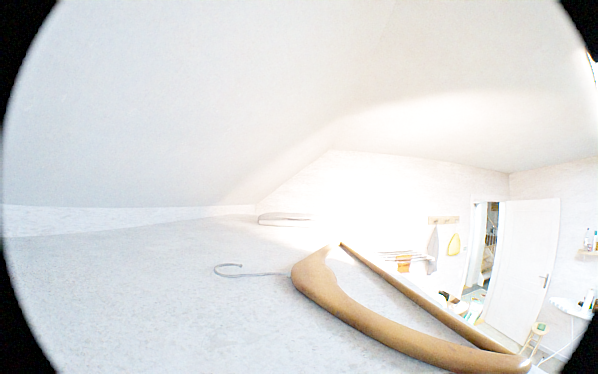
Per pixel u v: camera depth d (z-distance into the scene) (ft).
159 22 0.342
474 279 9.359
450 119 2.718
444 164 5.638
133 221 1.115
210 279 0.592
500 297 4.631
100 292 0.246
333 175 5.543
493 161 4.545
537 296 2.428
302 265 0.775
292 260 0.952
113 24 0.194
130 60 0.375
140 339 0.188
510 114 1.811
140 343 0.177
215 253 0.919
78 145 0.382
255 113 1.429
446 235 5.434
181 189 1.572
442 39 1.136
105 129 0.492
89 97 0.313
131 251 0.627
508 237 5.170
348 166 5.571
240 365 0.227
